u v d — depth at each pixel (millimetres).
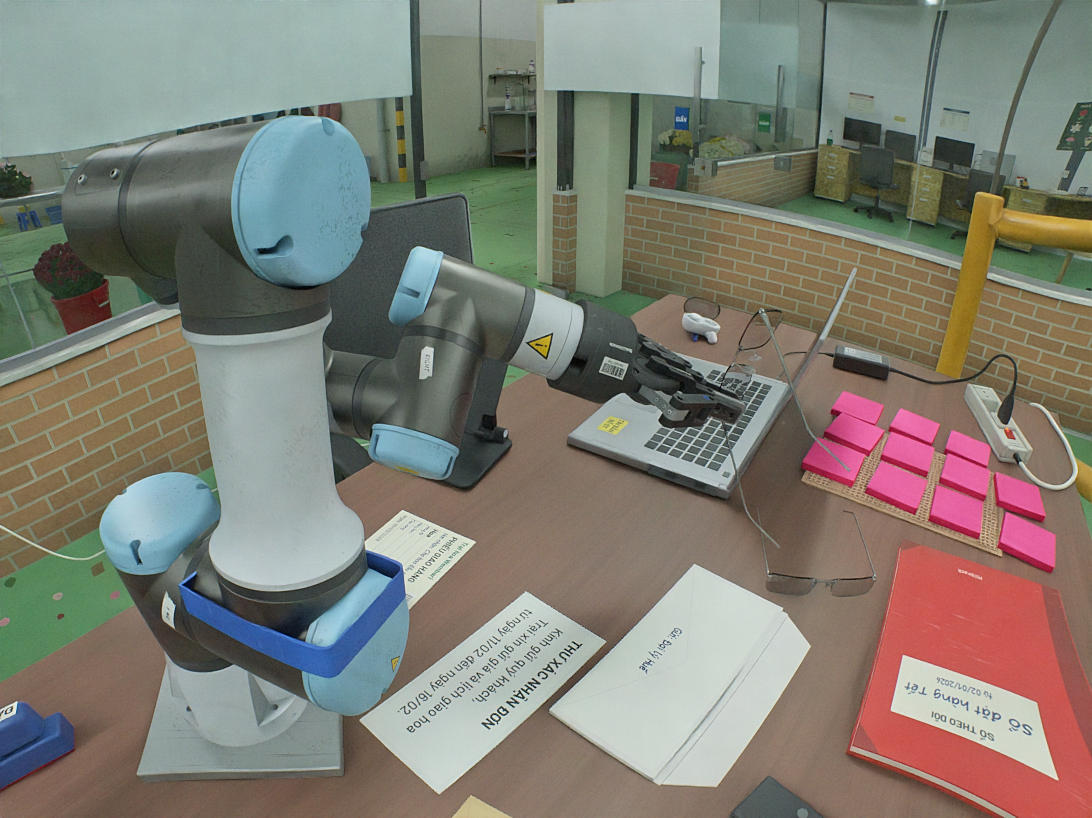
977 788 343
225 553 280
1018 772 351
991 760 360
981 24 5405
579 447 804
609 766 415
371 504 702
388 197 6584
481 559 625
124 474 1723
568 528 668
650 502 707
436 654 515
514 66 8350
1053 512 638
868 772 380
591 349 448
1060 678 415
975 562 576
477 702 468
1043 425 839
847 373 1007
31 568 1480
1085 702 396
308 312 253
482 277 435
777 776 391
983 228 1208
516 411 892
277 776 385
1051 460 745
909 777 370
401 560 619
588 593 583
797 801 351
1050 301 2082
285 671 290
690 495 717
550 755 425
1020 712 391
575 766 416
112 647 477
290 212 214
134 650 479
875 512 672
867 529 646
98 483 1645
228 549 280
